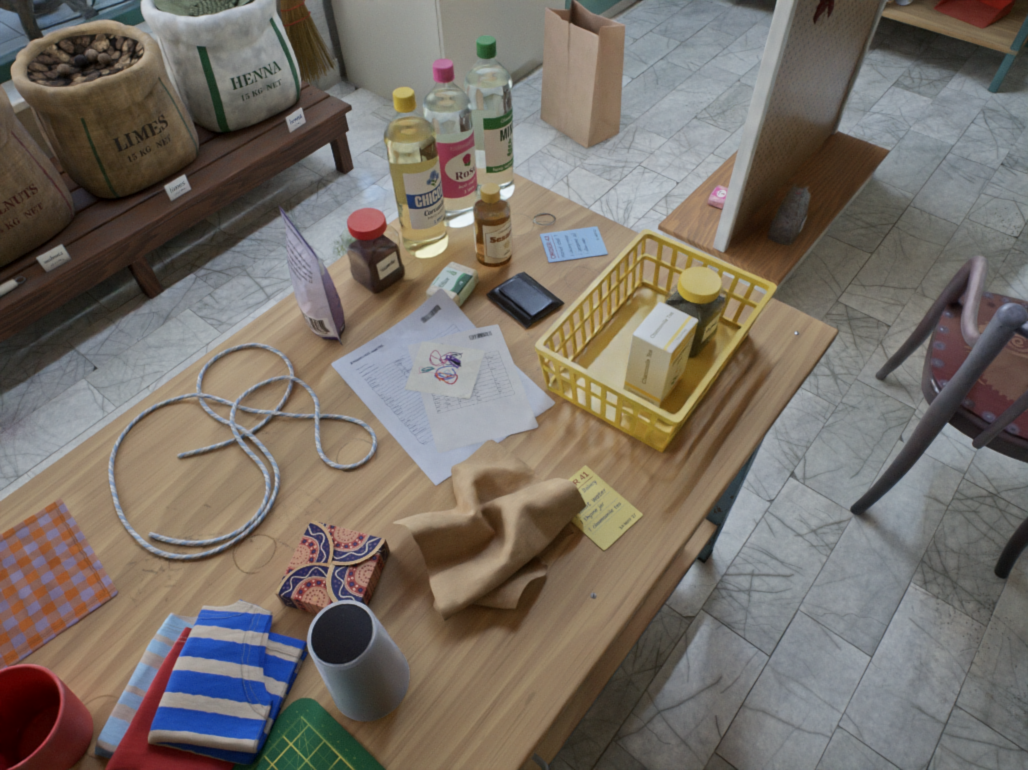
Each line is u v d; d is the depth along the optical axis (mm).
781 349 1111
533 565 897
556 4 3011
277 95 2395
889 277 2346
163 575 898
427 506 952
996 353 1243
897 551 1764
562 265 1231
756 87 1833
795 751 1497
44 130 2061
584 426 1028
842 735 1514
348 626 699
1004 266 2371
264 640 833
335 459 998
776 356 1103
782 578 1725
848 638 1637
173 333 2230
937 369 1544
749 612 1676
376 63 2922
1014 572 1728
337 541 882
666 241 1118
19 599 880
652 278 1210
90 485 977
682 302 1059
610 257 1242
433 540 873
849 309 2261
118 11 2439
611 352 1107
